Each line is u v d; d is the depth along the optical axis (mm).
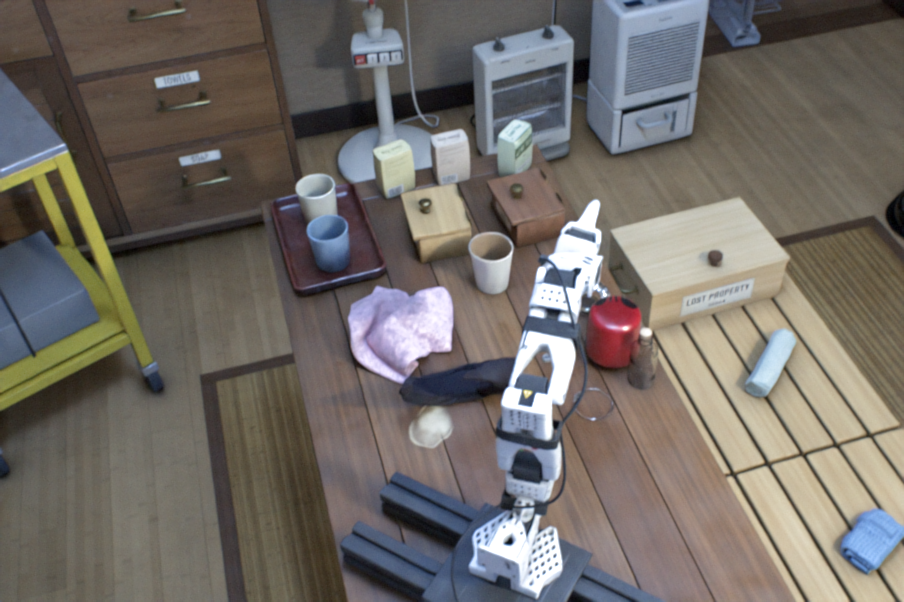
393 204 1718
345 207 1708
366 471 1329
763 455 1695
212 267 2697
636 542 1240
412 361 1452
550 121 2952
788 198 2820
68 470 2241
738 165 2932
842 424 1727
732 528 1249
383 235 1662
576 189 2879
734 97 3177
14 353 2163
